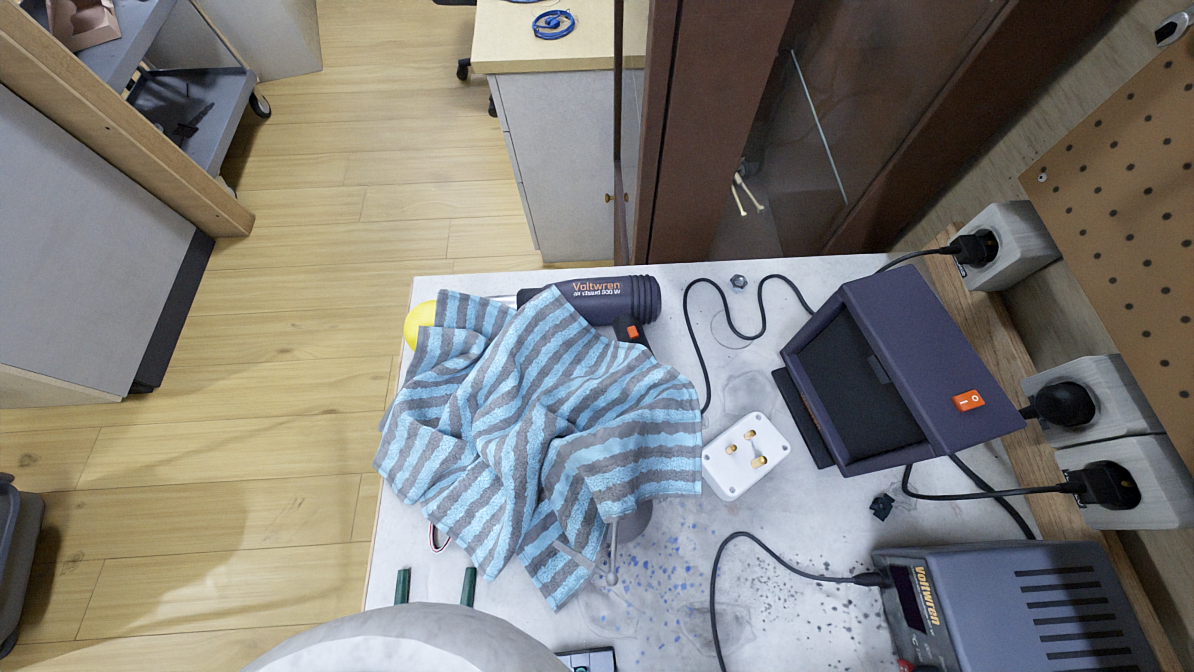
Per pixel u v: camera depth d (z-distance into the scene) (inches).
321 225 65.04
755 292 21.67
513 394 17.62
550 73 36.77
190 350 56.66
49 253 44.21
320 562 46.55
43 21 54.48
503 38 36.28
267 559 46.66
